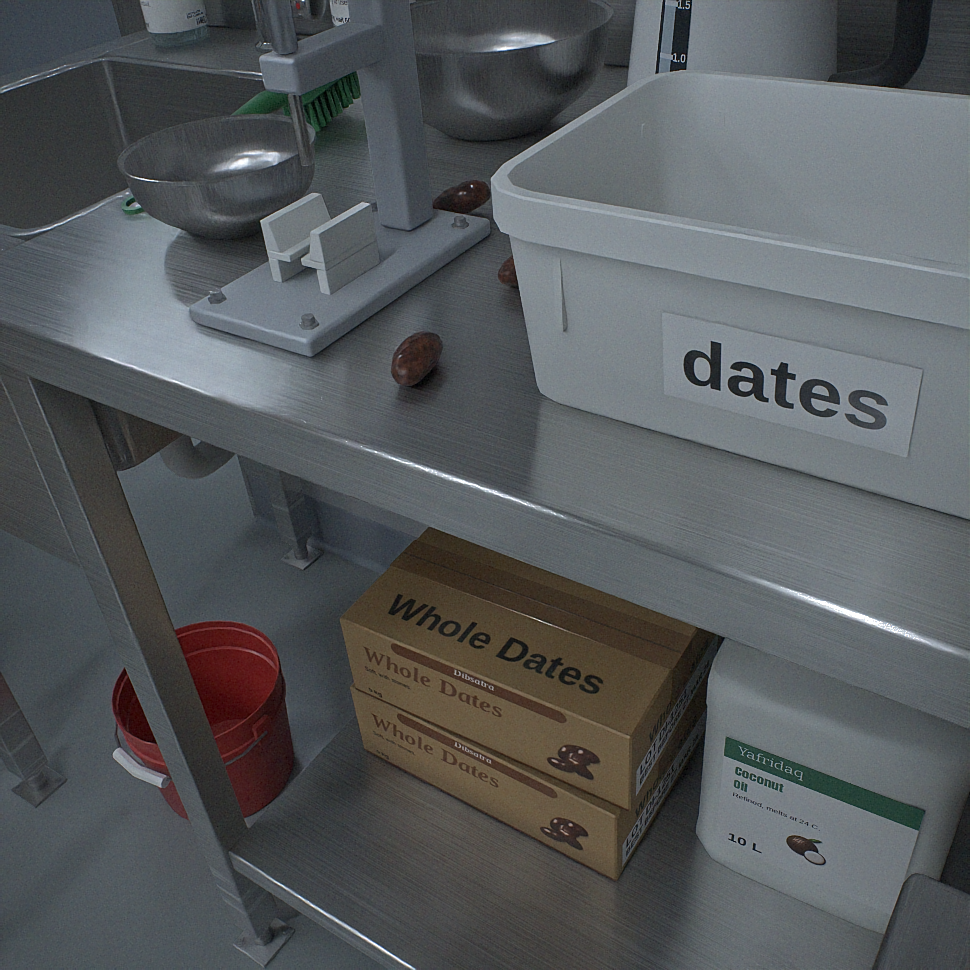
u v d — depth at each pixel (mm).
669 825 1078
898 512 442
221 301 627
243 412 555
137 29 1377
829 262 381
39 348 645
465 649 1001
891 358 397
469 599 1057
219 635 1434
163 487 2014
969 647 378
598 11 871
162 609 910
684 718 1070
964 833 1046
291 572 1783
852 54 882
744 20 681
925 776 818
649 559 442
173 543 1872
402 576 1093
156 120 1202
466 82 782
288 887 1054
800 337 414
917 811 843
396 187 674
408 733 1103
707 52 697
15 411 776
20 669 1643
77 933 1269
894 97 517
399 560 1114
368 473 522
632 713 922
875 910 945
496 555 1109
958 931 294
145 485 2024
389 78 630
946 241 535
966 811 1066
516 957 977
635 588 457
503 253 682
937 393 396
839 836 911
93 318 650
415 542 1136
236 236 734
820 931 975
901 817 857
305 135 596
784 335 418
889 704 852
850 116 533
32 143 1156
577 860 1049
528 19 931
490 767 1044
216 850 1093
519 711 969
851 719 843
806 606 407
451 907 1023
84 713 1558
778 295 407
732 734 911
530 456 495
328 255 612
